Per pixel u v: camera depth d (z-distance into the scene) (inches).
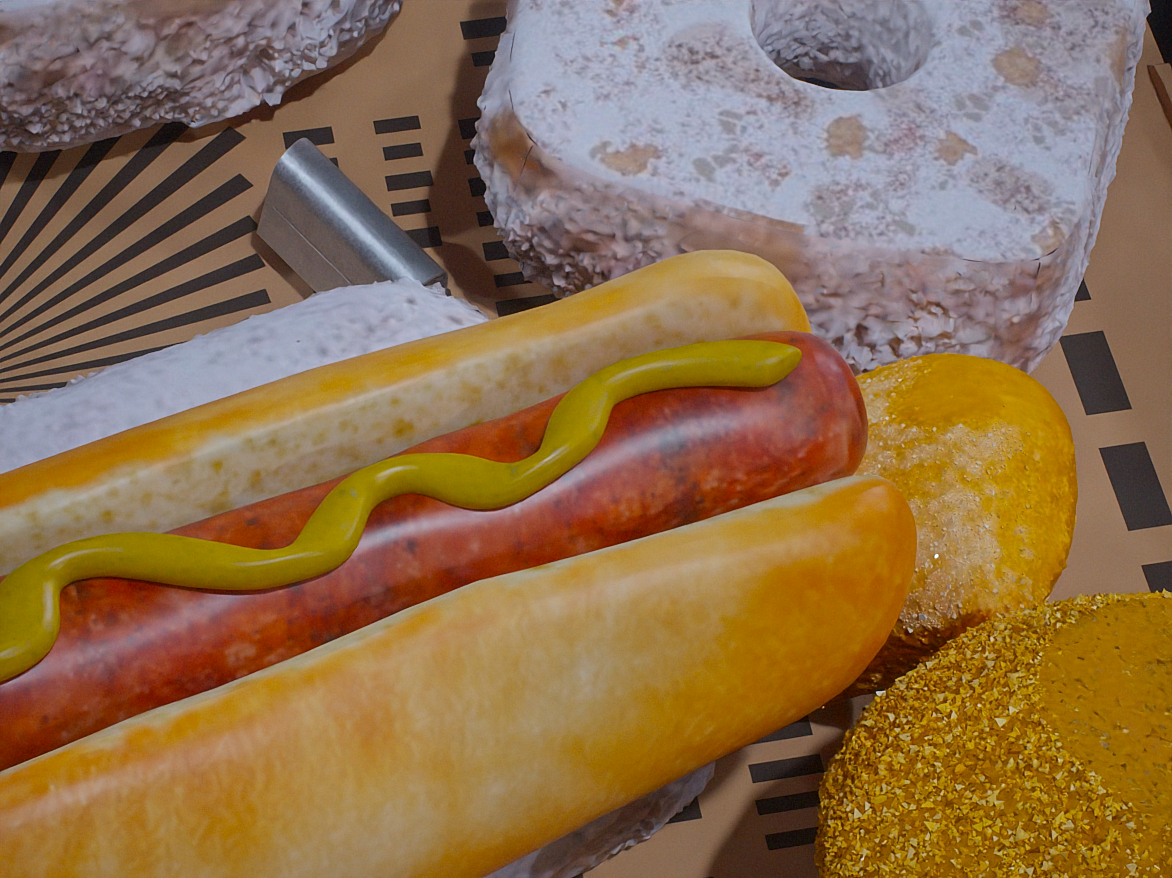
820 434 14.82
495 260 19.36
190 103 19.35
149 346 18.91
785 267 17.63
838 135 17.94
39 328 18.97
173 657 14.19
